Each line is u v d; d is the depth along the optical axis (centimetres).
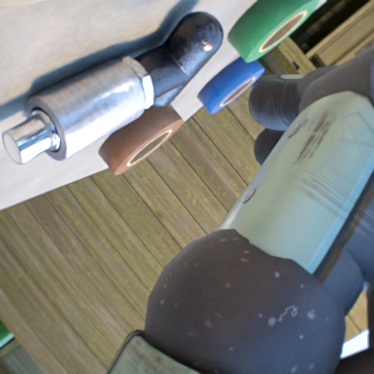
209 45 15.9
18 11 9.3
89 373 193.5
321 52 165.2
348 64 5.1
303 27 212.9
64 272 184.1
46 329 195.4
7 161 17.6
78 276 182.1
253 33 23.2
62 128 13.2
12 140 12.8
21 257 190.5
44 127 13.4
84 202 173.0
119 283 176.1
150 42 17.5
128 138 26.4
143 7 14.0
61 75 14.3
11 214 187.0
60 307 189.4
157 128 26.6
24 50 11.1
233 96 38.0
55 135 13.6
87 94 13.9
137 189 164.5
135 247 170.0
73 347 192.5
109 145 27.0
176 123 28.6
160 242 166.1
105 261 175.9
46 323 194.5
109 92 14.4
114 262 174.7
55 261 184.4
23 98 13.7
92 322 185.8
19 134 12.9
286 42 166.4
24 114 14.9
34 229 184.4
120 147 26.7
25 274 191.8
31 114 14.2
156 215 164.3
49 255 184.8
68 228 178.2
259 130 145.8
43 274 188.3
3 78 11.6
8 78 11.8
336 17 206.4
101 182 168.7
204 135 152.1
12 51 10.7
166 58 16.6
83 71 15.4
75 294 184.9
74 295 185.2
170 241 164.7
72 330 190.1
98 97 14.1
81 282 182.3
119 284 176.2
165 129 27.6
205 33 15.6
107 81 14.5
